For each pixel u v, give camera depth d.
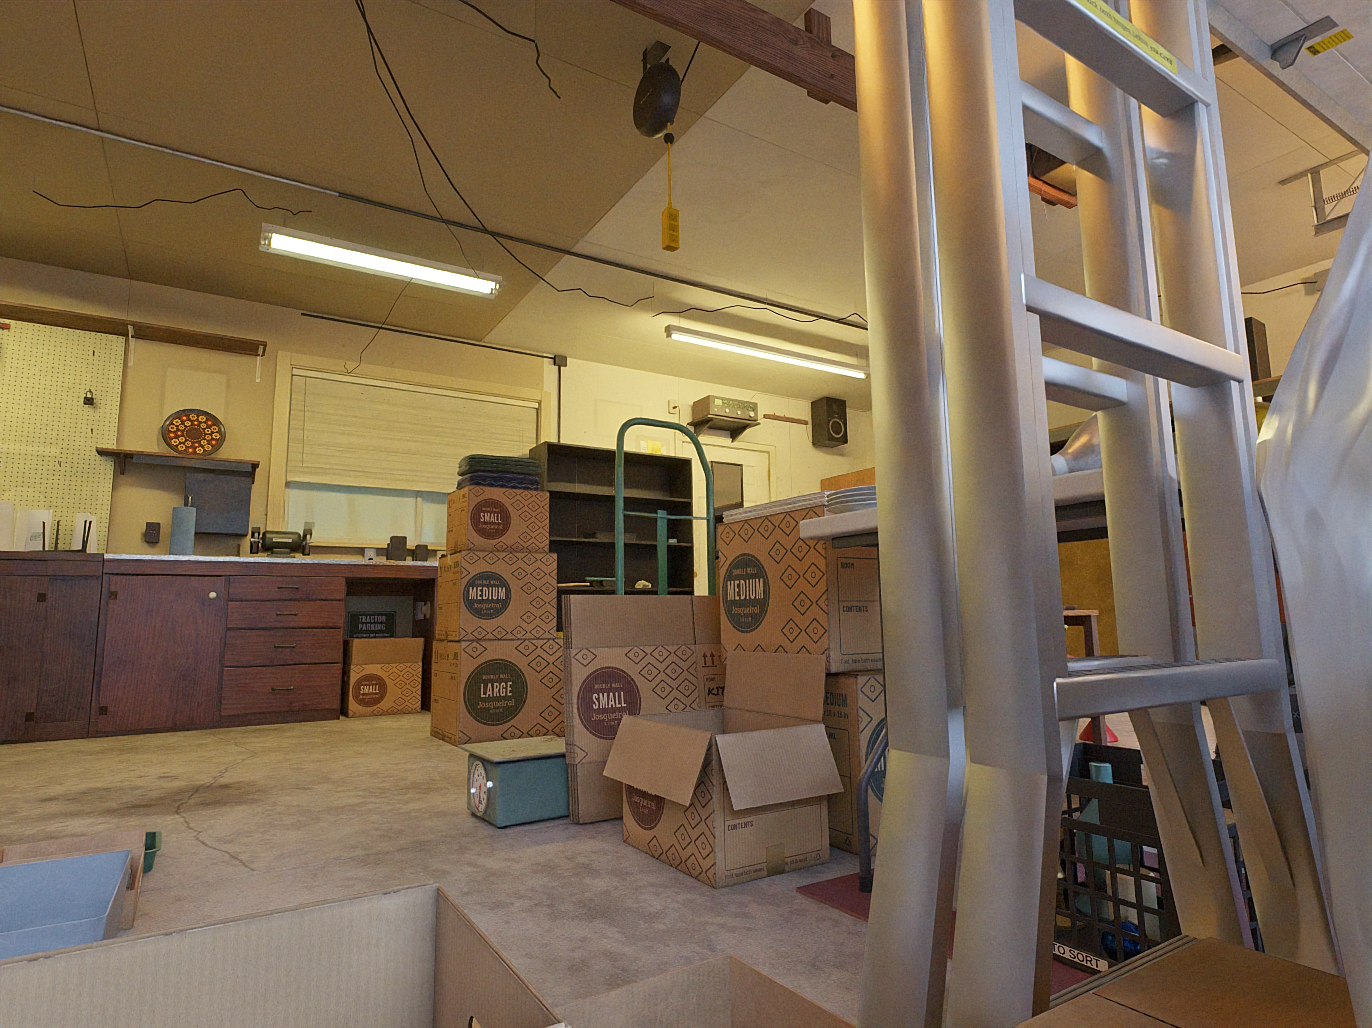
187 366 4.717
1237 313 0.794
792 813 1.661
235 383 4.843
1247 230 4.218
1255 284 4.894
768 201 3.854
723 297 4.997
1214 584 0.771
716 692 2.345
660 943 1.289
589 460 6.052
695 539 6.516
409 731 3.868
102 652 3.861
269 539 4.600
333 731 3.908
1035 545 0.552
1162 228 0.835
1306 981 0.484
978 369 0.590
